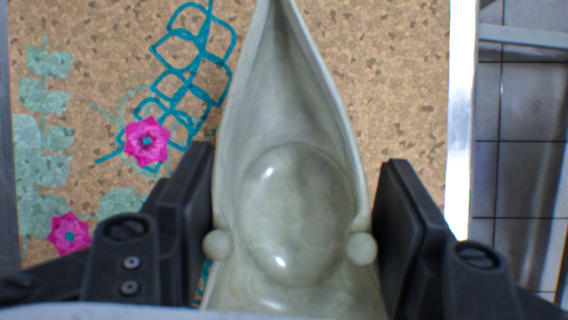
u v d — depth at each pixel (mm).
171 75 202
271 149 151
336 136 133
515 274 1083
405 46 194
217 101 202
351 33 195
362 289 142
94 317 52
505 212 1070
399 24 193
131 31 201
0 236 218
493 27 900
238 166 141
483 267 82
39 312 53
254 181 157
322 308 147
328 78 108
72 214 211
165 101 203
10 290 70
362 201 114
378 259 119
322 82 110
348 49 196
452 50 196
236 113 116
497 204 1069
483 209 1073
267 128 141
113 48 202
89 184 209
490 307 71
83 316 52
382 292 112
